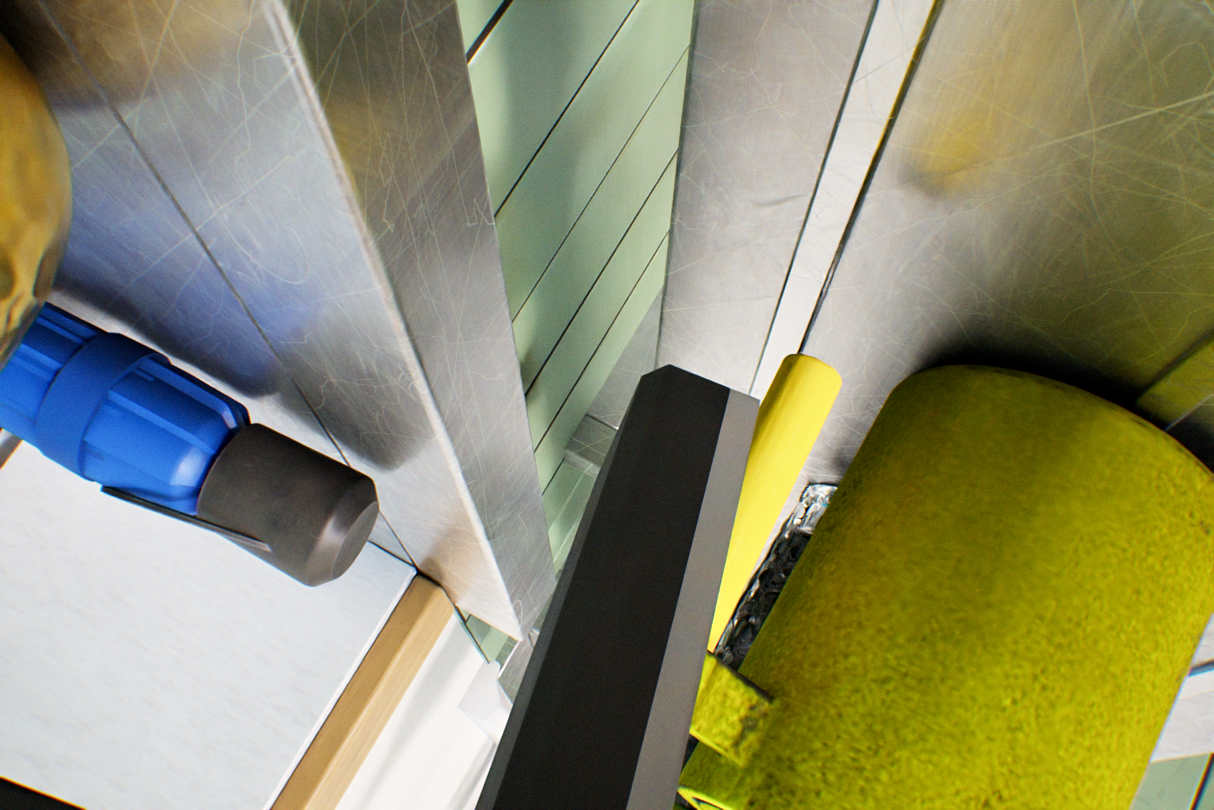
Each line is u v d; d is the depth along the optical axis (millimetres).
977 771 311
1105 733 323
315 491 423
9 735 604
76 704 609
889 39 269
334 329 299
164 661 617
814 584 358
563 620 91
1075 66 252
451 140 244
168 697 610
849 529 362
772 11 285
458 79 233
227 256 291
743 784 328
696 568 96
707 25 302
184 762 600
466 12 354
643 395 111
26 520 641
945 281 347
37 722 606
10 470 650
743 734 333
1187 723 566
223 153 229
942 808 308
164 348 449
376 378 320
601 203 599
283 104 194
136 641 620
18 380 430
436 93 227
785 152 333
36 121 219
